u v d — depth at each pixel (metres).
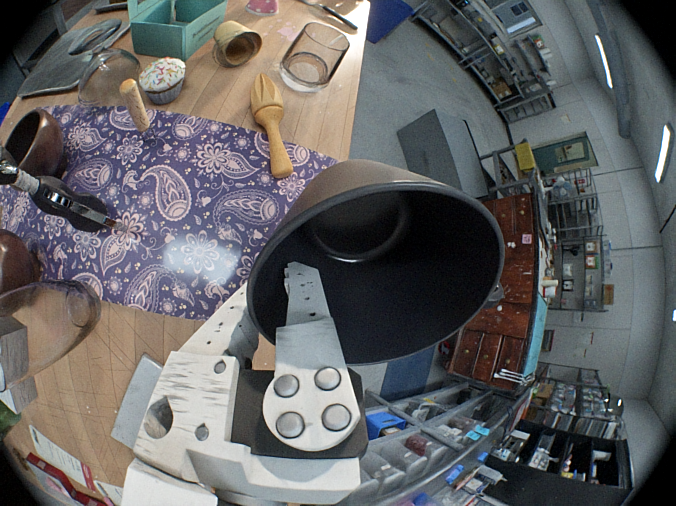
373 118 1.559
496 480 0.586
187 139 0.197
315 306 0.081
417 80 1.980
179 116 0.189
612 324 1.419
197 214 0.206
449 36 2.470
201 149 0.206
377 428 0.935
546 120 2.804
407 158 1.669
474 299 0.104
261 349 0.234
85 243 0.136
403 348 0.131
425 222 0.137
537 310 1.087
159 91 0.149
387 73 1.723
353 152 1.438
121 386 0.144
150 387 0.157
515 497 0.427
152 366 0.163
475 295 0.103
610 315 1.497
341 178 0.075
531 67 2.163
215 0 0.138
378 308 0.153
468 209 0.071
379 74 1.661
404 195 0.143
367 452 0.740
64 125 0.097
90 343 0.131
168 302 0.186
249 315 0.089
